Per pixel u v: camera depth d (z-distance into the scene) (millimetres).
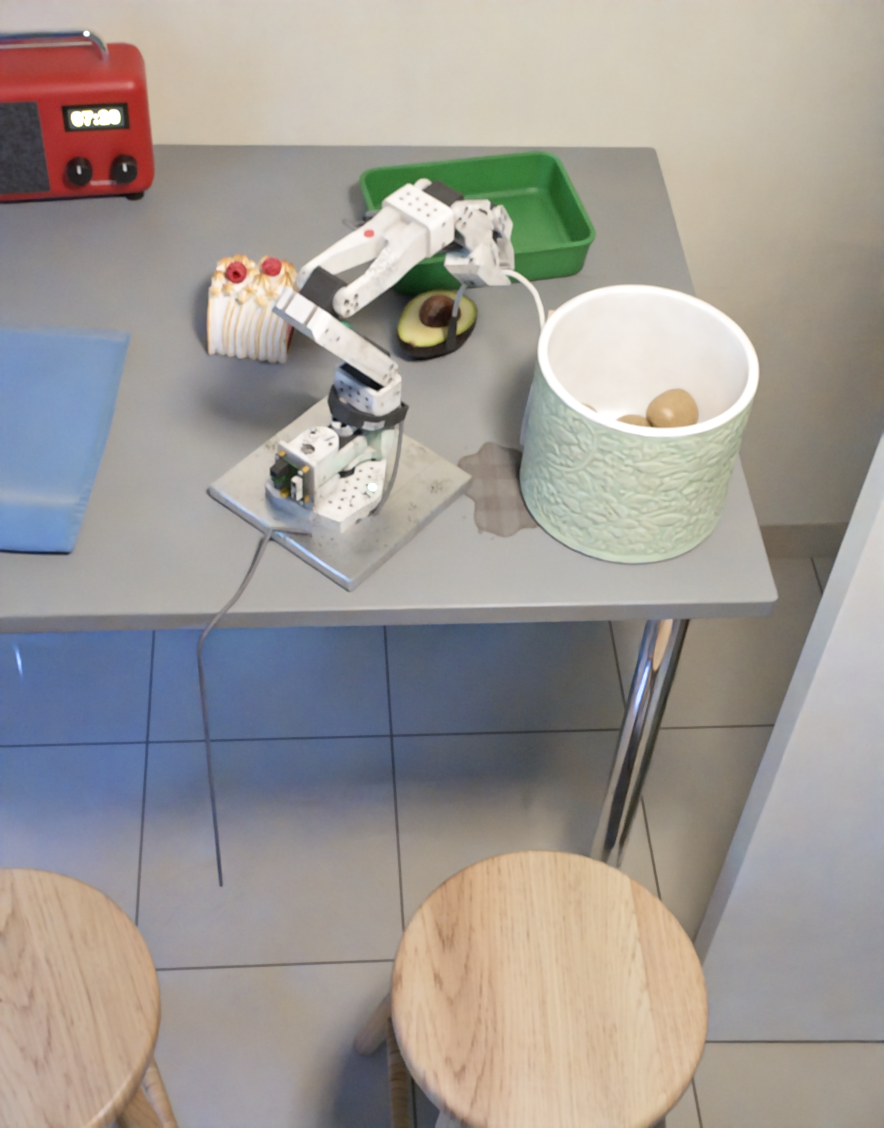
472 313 1566
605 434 1298
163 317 1590
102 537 1394
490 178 1733
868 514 1209
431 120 1790
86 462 1441
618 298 1408
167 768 2100
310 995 1900
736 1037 1874
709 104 1800
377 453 1417
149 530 1402
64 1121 1335
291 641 2251
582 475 1344
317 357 1564
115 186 1680
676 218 1918
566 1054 1400
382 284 1259
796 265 1986
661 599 1382
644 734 1620
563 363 1432
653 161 1814
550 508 1401
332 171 1768
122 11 1664
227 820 2053
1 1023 1392
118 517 1410
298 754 2126
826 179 1890
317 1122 1799
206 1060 1840
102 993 1413
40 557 1375
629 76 1765
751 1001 1803
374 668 2227
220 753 2120
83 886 1480
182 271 1639
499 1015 1421
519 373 1564
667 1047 1408
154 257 1652
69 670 2196
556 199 1729
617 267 1683
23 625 1341
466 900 1493
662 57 1750
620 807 1725
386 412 1374
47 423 1473
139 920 1953
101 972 1426
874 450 2250
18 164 1637
